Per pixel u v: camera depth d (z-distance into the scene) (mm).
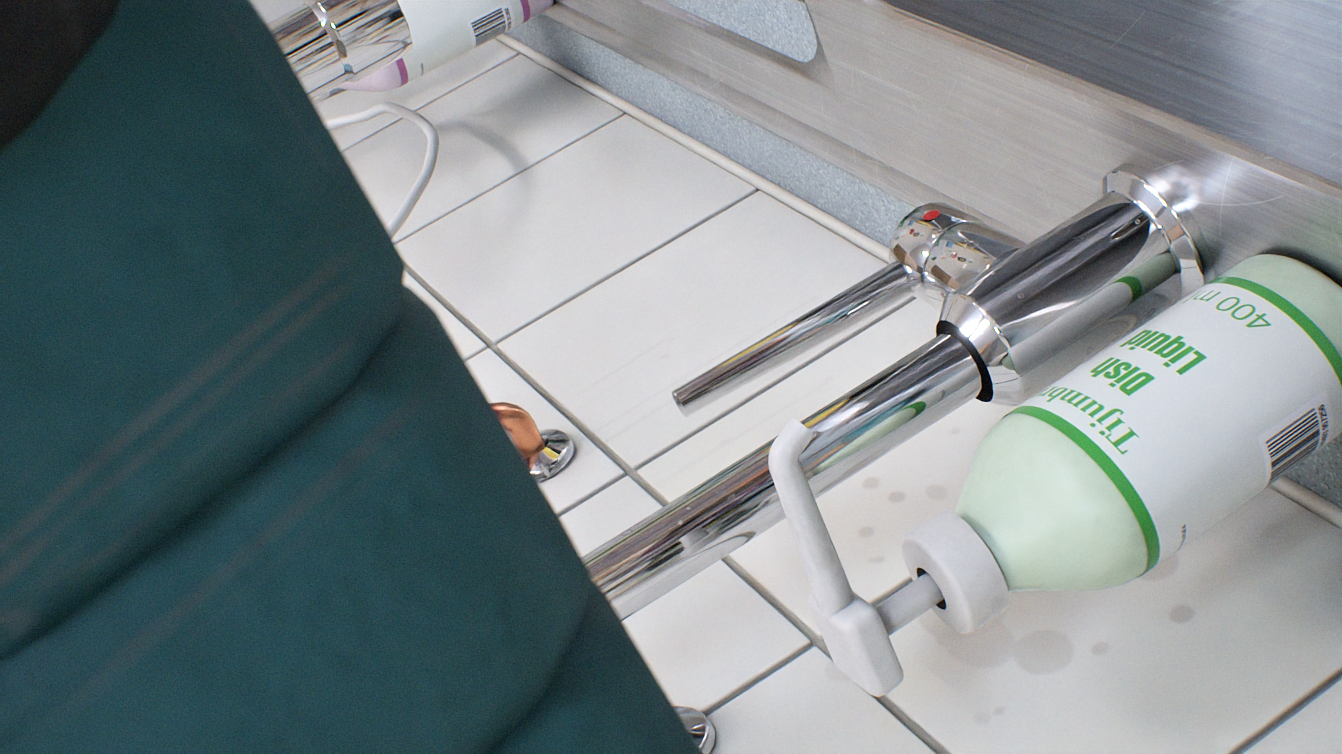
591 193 1061
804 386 849
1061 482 567
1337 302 589
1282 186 597
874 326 868
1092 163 695
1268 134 609
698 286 946
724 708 702
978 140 764
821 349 867
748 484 627
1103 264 651
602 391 899
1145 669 648
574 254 1012
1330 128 599
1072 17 714
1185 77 653
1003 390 649
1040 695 655
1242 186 617
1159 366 586
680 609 755
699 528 621
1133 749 621
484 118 1190
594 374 913
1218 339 587
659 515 625
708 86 988
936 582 575
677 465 833
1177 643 652
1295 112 613
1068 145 703
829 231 947
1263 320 589
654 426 862
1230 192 625
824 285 909
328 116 1278
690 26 971
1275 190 601
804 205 964
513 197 1089
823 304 704
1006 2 742
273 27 516
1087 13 712
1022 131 728
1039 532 568
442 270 1047
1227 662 637
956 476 765
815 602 574
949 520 577
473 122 1190
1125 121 660
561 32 1169
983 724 653
